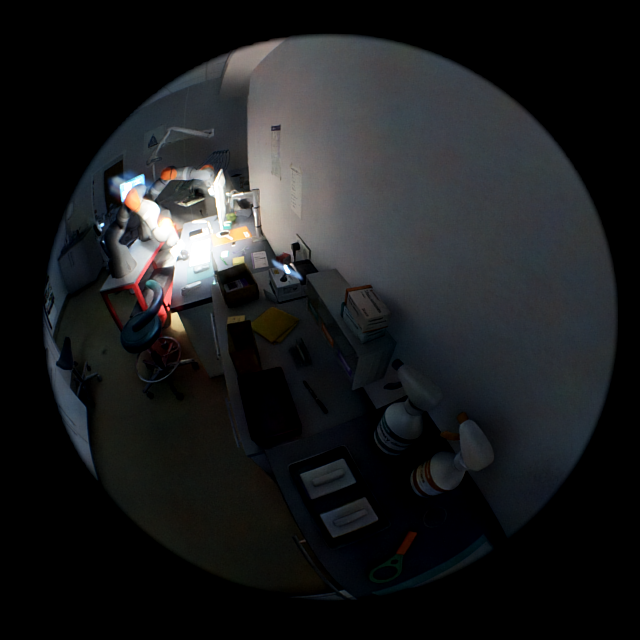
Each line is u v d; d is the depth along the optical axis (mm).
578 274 163
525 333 263
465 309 364
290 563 831
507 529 235
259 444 663
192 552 696
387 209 474
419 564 244
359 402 797
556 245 186
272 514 1101
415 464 432
